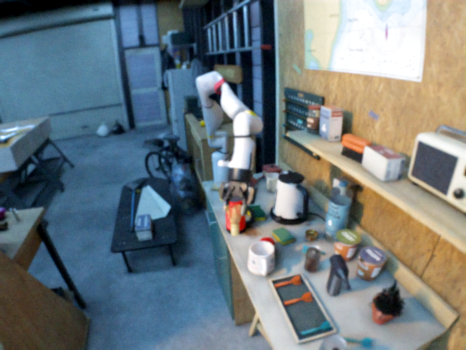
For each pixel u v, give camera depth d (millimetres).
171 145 3176
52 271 2048
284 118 1562
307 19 1161
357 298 794
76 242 2445
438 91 617
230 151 2225
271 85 1873
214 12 2906
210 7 3308
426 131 685
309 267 911
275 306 803
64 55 5400
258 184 1612
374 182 696
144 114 6585
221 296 1842
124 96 6208
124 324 1602
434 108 642
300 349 649
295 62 1370
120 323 1608
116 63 5795
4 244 1067
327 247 1052
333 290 801
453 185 522
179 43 4487
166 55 4346
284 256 1025
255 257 916
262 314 777
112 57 5730
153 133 6041
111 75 5894
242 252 1063
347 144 854
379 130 882
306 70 1282
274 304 811
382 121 859
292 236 1095
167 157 3479
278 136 1774
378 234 955
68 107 5900
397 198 610
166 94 6445
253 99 2420
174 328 1587
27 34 4948
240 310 1531
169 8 5608
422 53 635
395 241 865
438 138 570
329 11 989
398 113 780
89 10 4900
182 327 1595
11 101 5432
